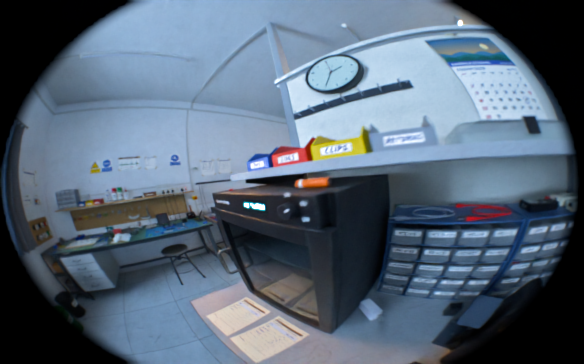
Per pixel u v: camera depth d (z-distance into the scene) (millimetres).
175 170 1831
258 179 479
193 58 911
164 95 1464
